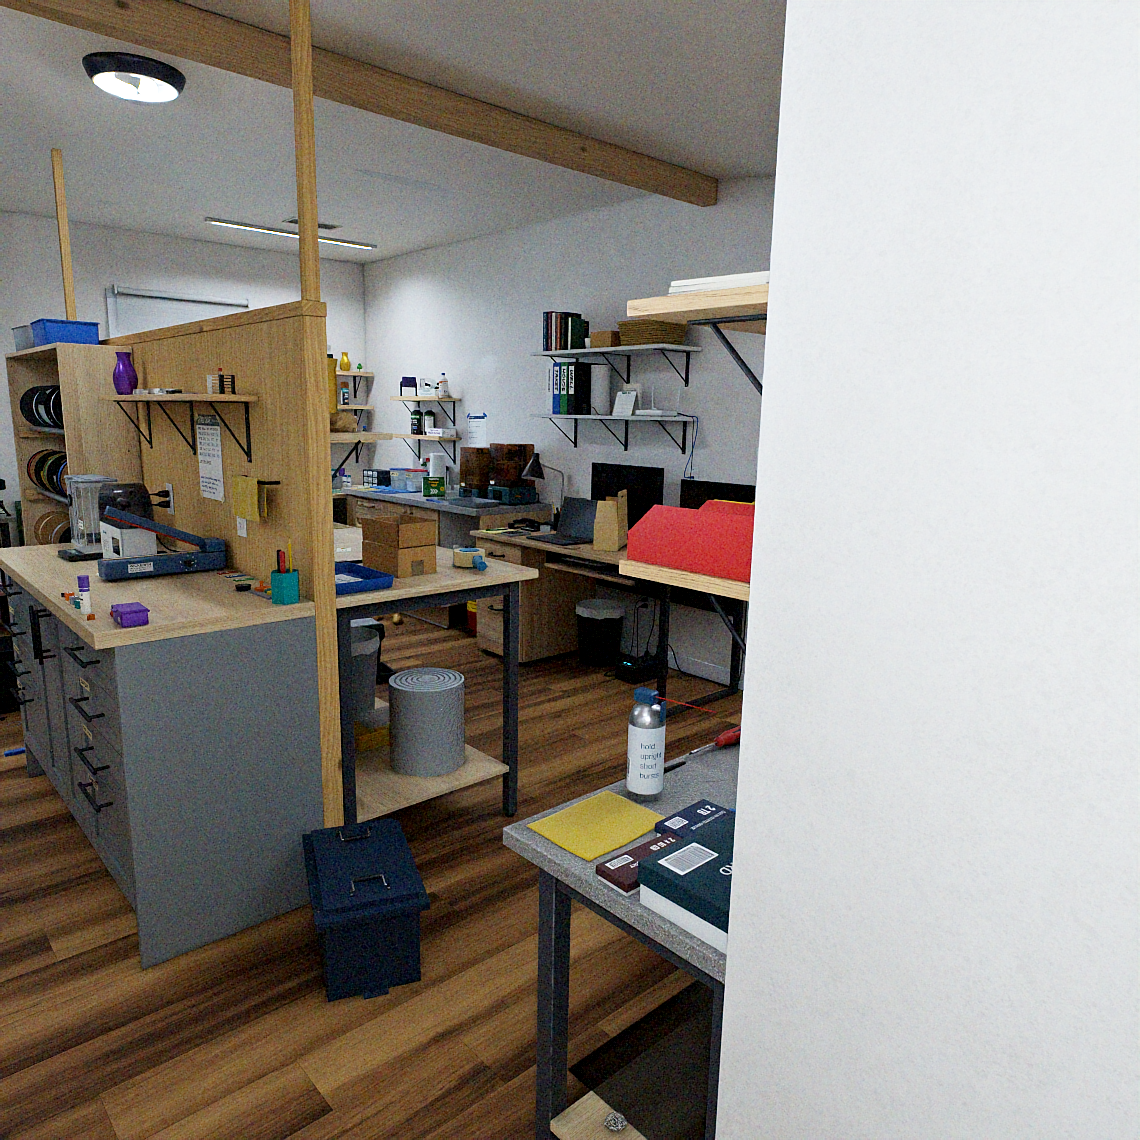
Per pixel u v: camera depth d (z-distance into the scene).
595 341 4.520
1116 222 0.607
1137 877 0.646
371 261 6.611
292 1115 1.689
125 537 2.629
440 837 2.805
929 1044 0.794
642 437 4.706
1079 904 0.680
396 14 2.320
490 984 2.088
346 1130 1.657
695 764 1.647
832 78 0.755
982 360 0.687
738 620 4.244
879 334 0.750
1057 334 0.644
